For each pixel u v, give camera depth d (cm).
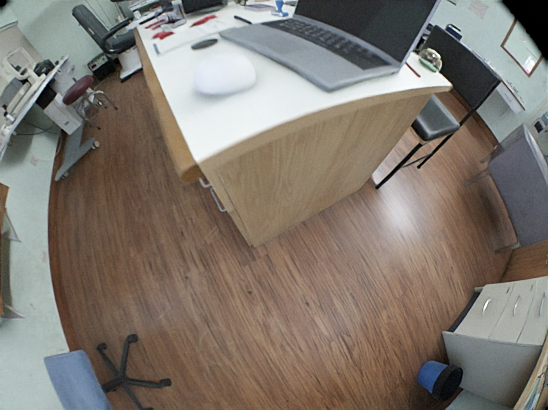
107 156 121.4
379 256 86.3
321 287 85.9
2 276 45.1
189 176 21.4
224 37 27.7
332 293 84.7
